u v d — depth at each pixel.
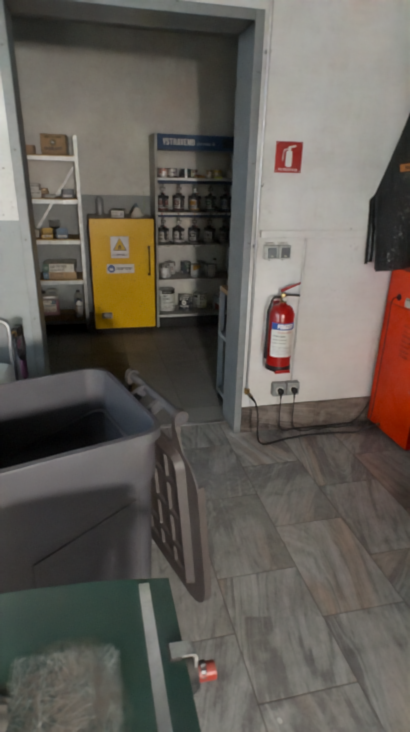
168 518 1.684
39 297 2.589
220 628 1.767
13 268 2.417
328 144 2.553
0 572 1.251
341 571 2.033
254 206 2.582
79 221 4.511
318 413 3.170
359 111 2.528
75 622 0.777
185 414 1.465
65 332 4.888
